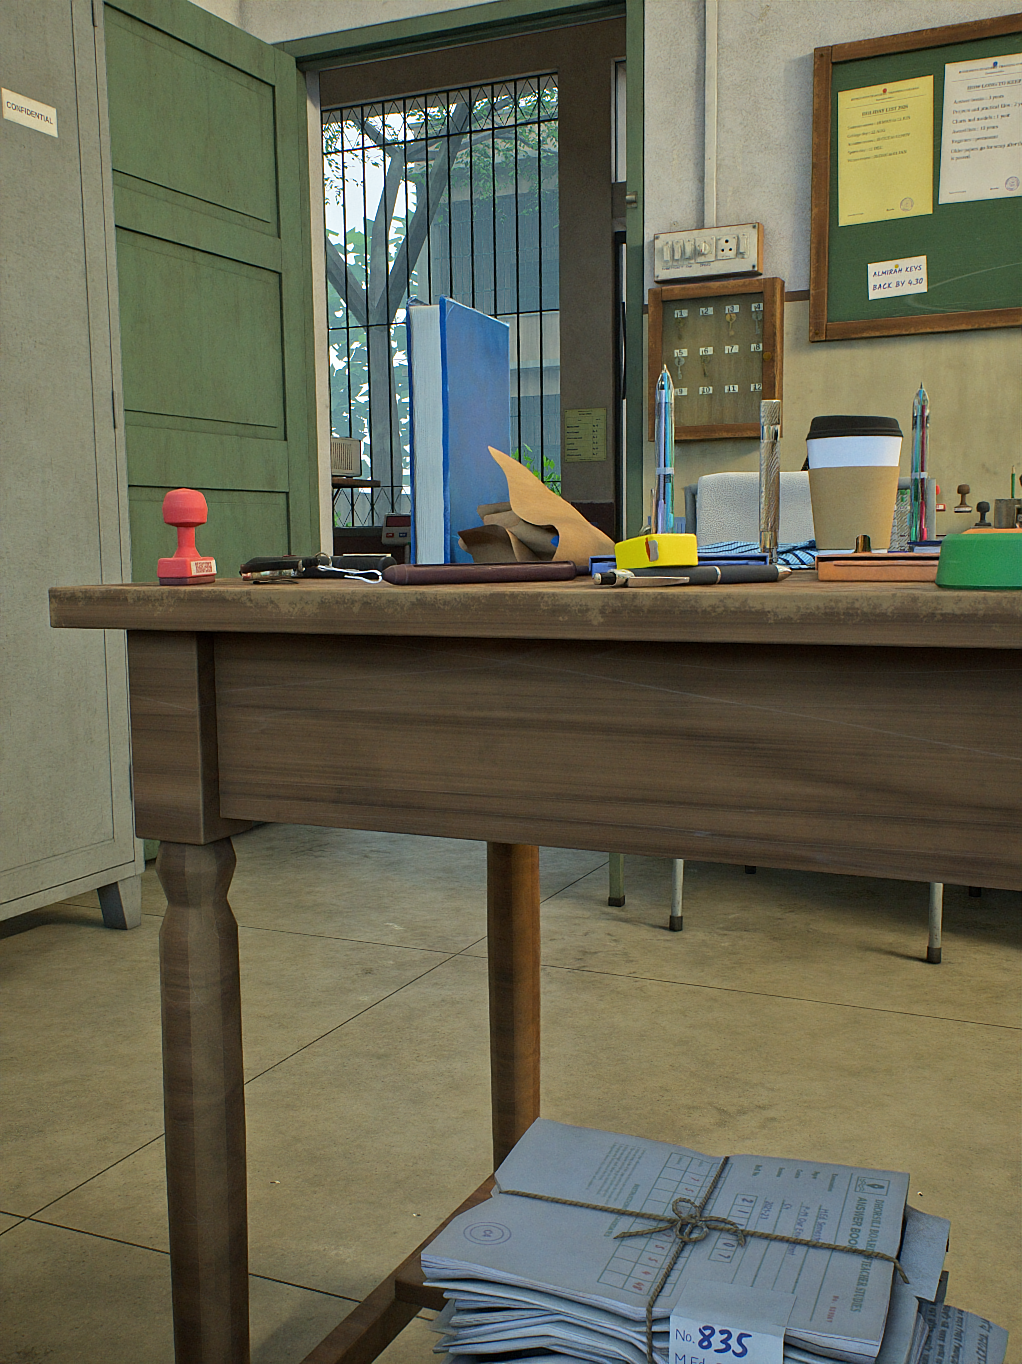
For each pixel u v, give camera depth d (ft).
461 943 8.805
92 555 8.739
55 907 9.815
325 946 8.780
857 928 9.045
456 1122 6.122
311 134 13.203
